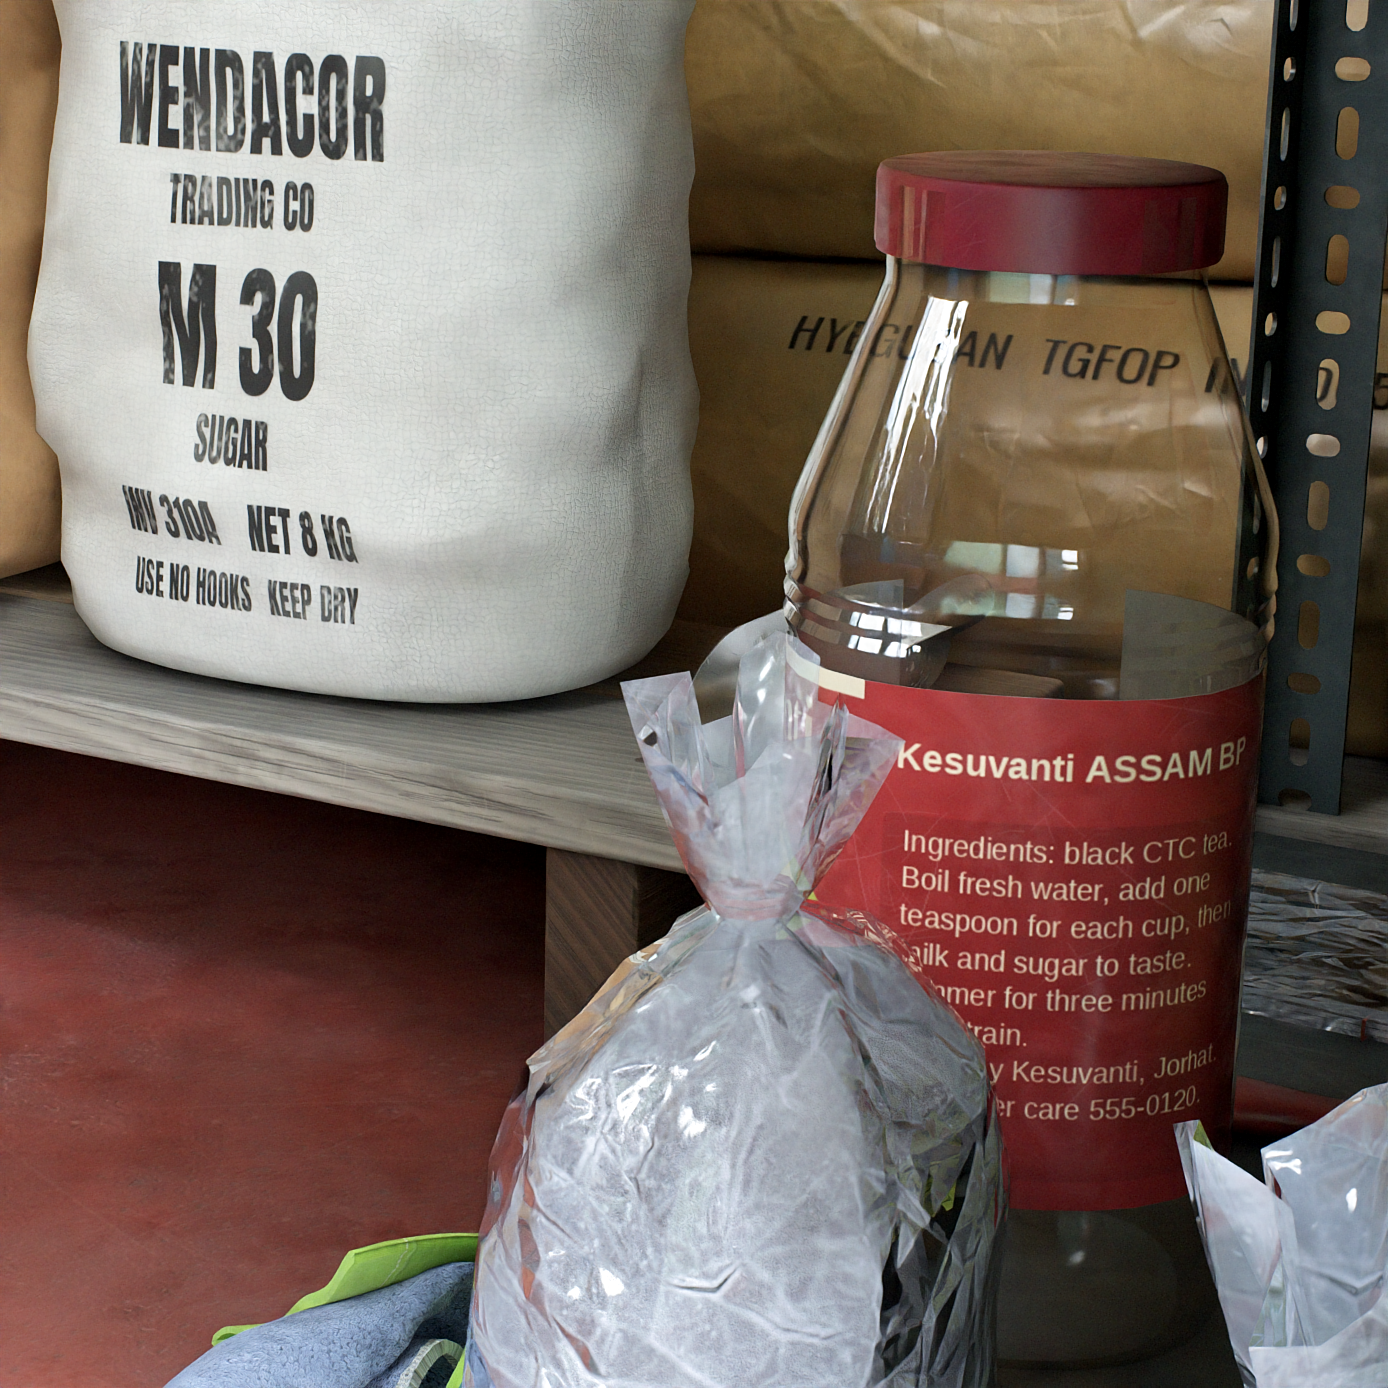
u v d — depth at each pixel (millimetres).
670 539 1268
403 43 1168
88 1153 1173
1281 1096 1008
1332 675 1300
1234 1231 943
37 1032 1287
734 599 1504
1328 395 1326
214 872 1486
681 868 1136
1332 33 1242
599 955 1173
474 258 1178
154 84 1208
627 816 1142
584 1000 1181
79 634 1352
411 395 1188
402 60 1168
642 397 1234
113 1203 1131
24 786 1609
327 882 1476
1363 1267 922
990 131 1372
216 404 1219
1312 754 1312
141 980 1347
